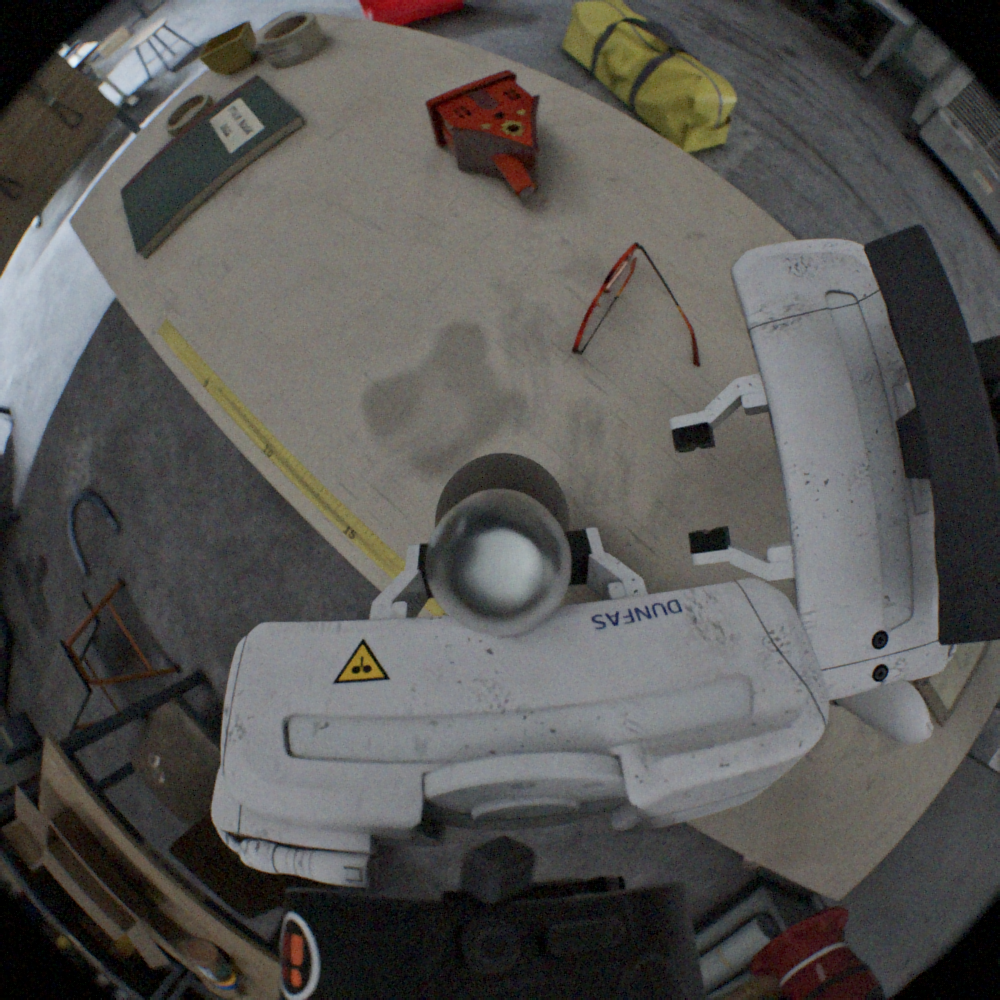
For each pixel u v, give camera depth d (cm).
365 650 14.8
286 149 47.2
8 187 67.2
